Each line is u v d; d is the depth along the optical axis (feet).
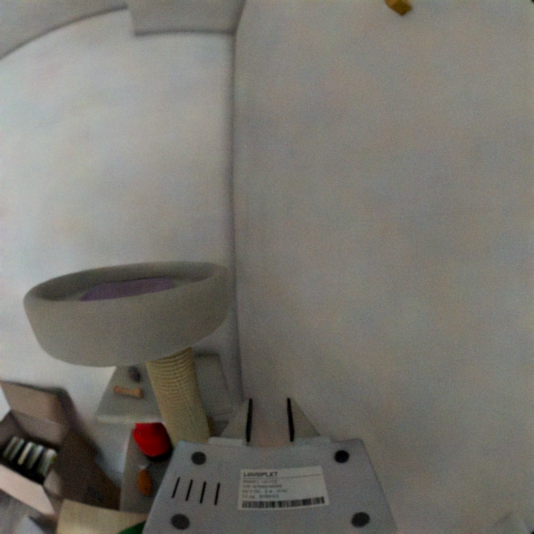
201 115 1.854
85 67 1.292
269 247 1.026
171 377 0.858
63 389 1.759
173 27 1.426
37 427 1.395
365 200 0.394
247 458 0.211
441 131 0.205
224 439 0.291
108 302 0.548
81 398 1.847
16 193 1.329
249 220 1.403
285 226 0.816
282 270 0.879
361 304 0.429
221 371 1.786
